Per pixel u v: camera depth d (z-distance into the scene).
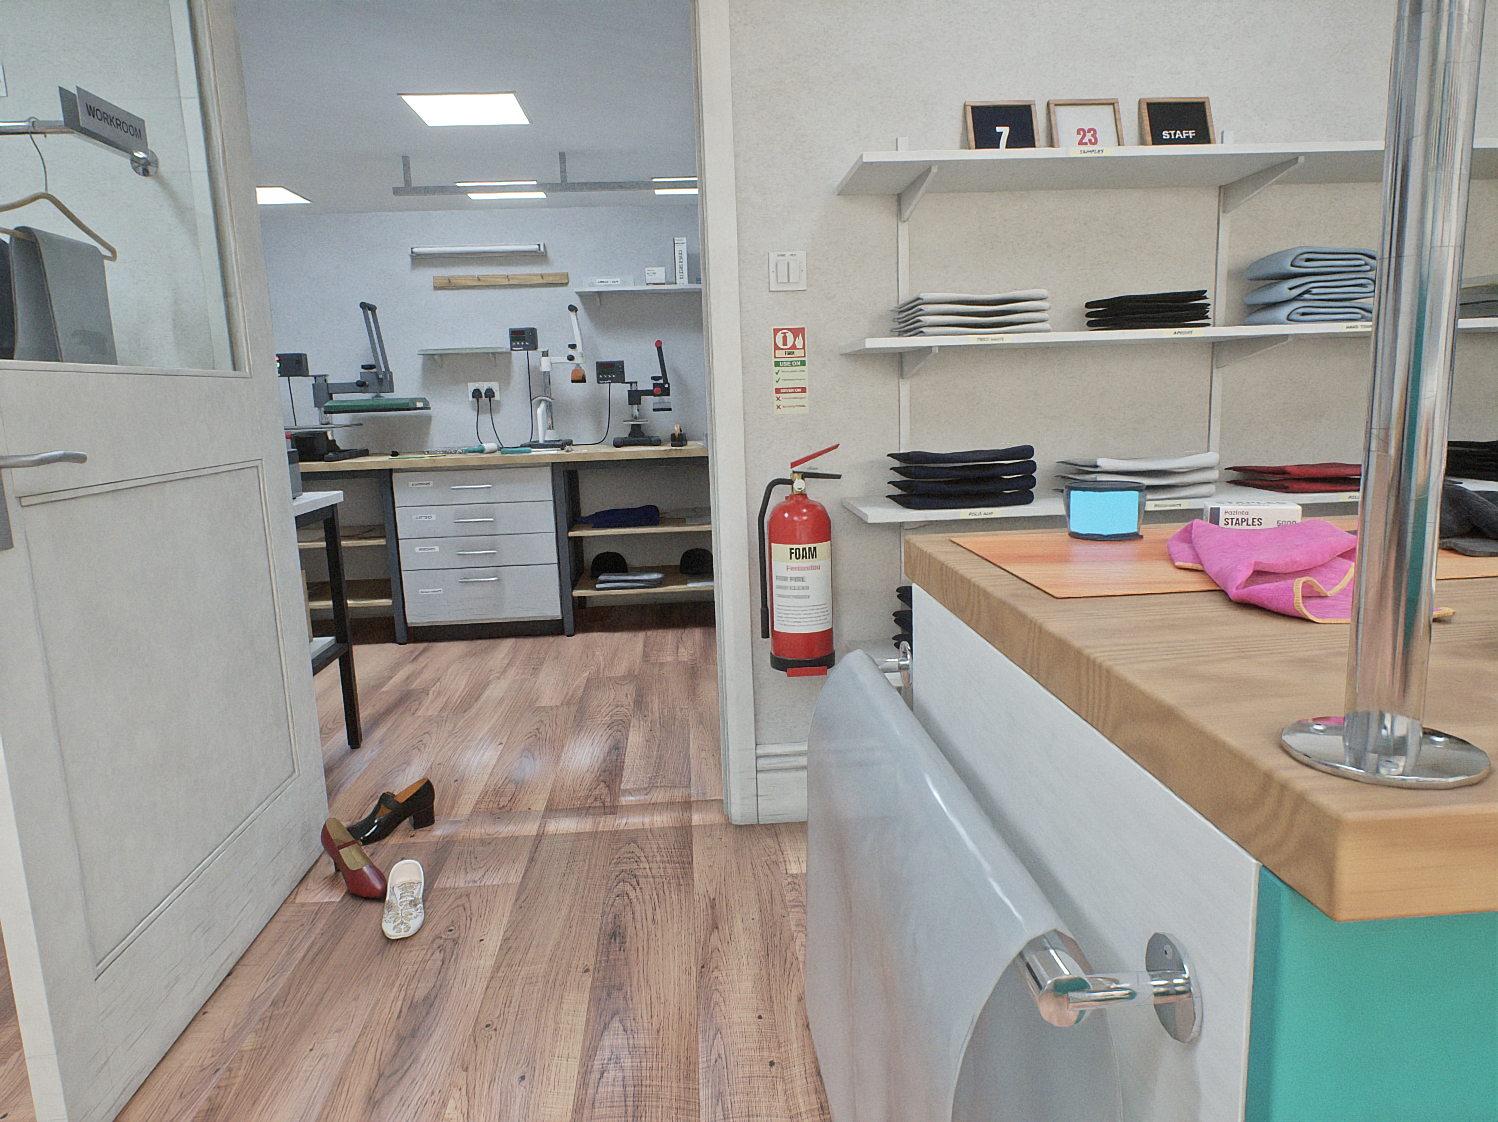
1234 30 2.224
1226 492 2.173
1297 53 2.242
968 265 2.274
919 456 2.029
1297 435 2.395
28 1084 1.593
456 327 4.799
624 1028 1.680
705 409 4.946
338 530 2.995
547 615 4.412
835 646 2.408
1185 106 2.232
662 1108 1.489
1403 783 0.327
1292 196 2.296
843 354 2.289
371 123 5.889
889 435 2.328
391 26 4.385
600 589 4.429
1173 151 1.939
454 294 4.772
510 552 4.353
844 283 2.262
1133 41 2.214
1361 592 0.345
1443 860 0.315
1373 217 2.317
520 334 4.629
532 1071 1.581
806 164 2.212
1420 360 0.322
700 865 2.249
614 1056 1.610
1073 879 0.537
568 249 4.772
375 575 4.977
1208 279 2.316
